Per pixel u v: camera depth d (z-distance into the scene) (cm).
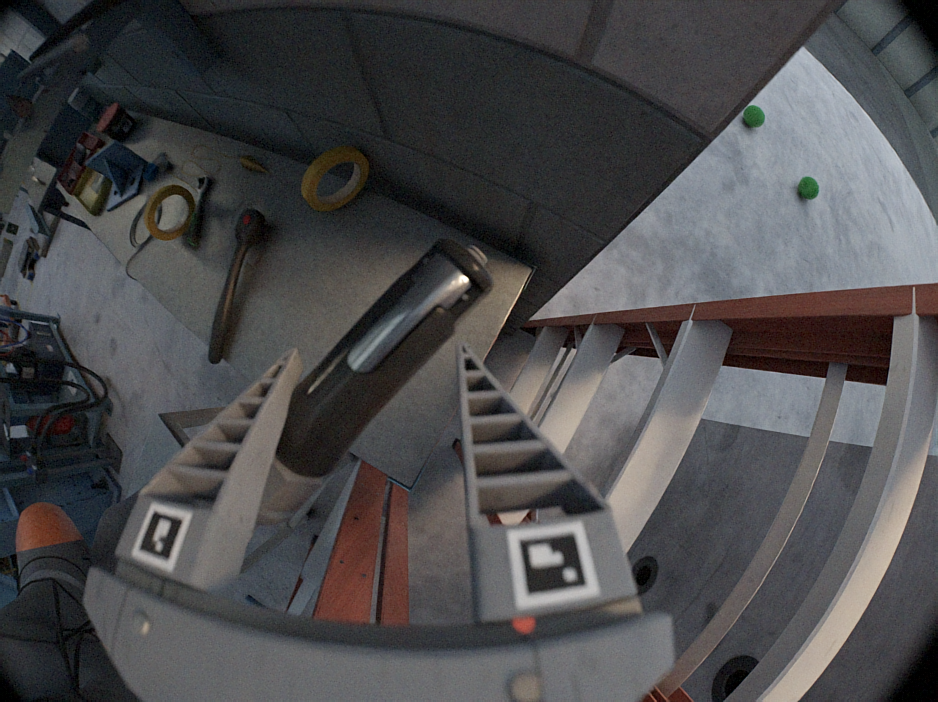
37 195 78.3
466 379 11.8
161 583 5.3
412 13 17.1
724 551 55.3
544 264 51.1
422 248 48.6
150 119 56.6
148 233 52.4
